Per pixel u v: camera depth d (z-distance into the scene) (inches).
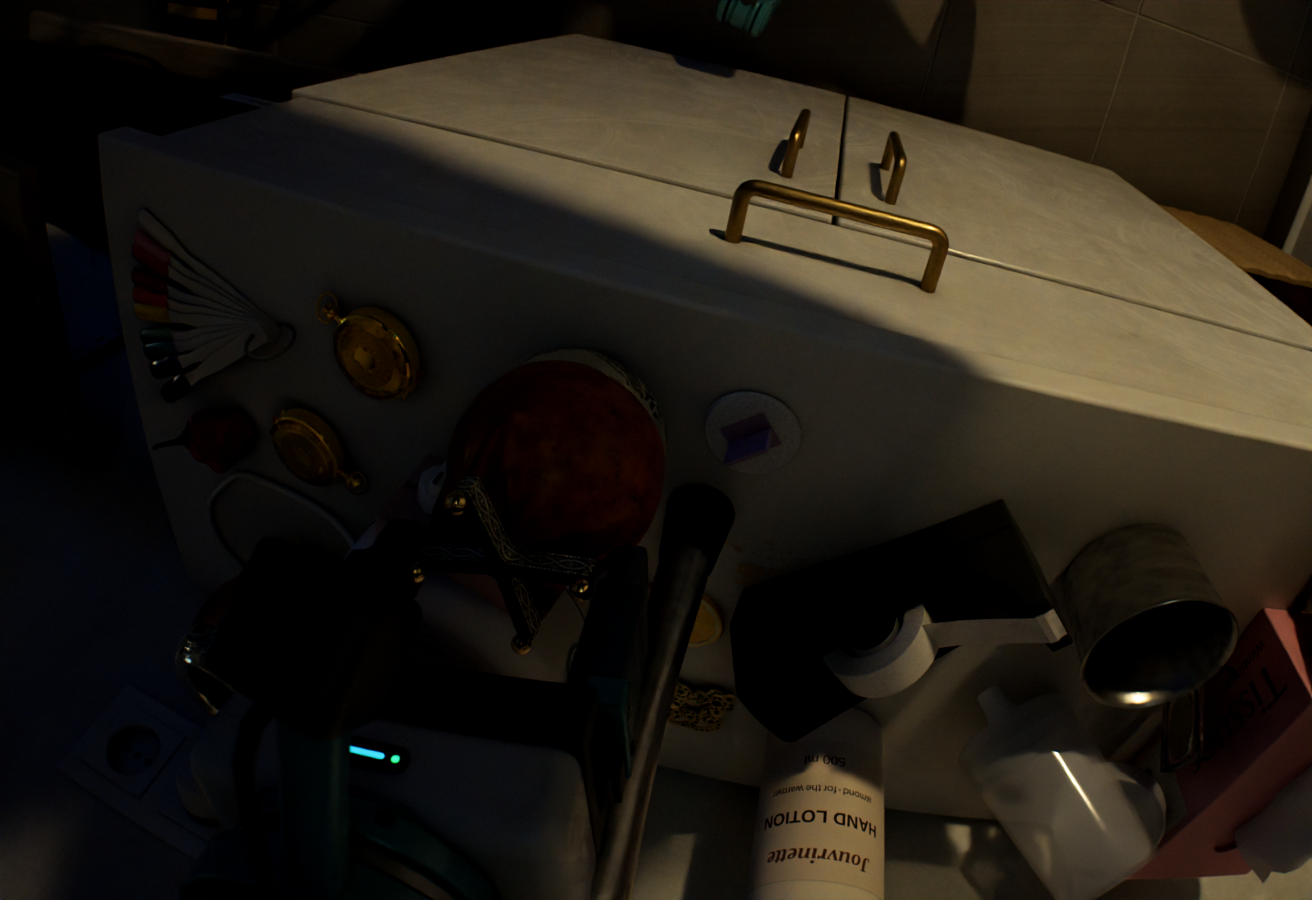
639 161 19.10
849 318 13.17
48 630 13.17
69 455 17.87
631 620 7.87
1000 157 34.13
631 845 6.87
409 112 18.58
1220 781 12.35
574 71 29.26
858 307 13.72
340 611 3.31
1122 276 20.13
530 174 16.26
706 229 15.65
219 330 12.60
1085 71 42.03
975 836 16.83
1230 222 44.41
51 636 13.08
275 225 12.05
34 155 29.09
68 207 29.65
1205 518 12.71
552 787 5.03
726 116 27.28
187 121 27.36
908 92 43.43
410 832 4.21
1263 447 12.07
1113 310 17.18
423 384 12.95
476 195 14.29
